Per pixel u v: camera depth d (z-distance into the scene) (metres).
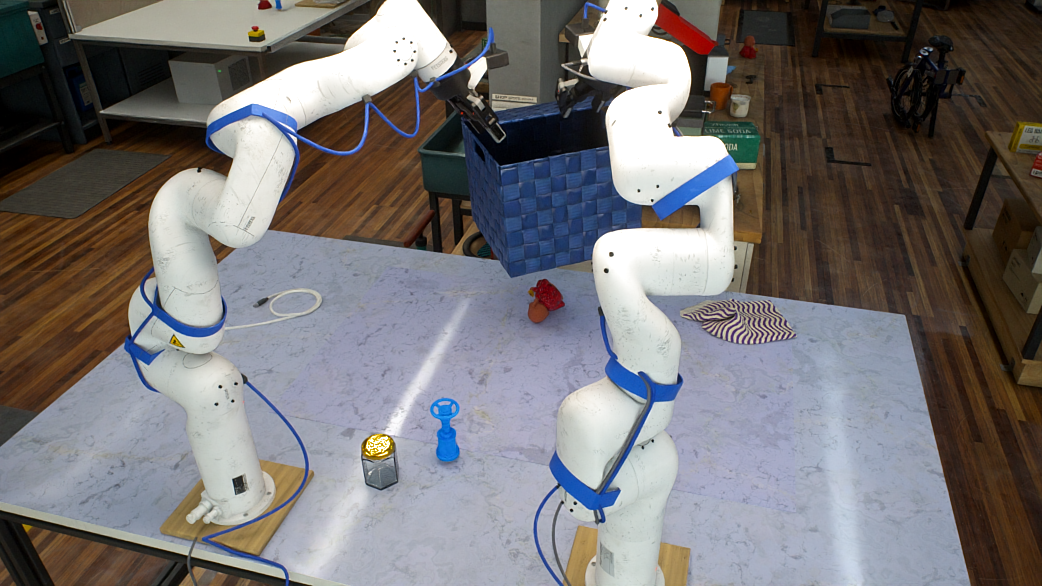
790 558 1.285
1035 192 3.017
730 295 1.958
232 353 1.760
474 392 1.640
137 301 1.180
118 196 4.434
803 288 3.591
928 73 4.915
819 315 1.882
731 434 1.530
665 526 1.342
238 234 1.068
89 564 2.314
